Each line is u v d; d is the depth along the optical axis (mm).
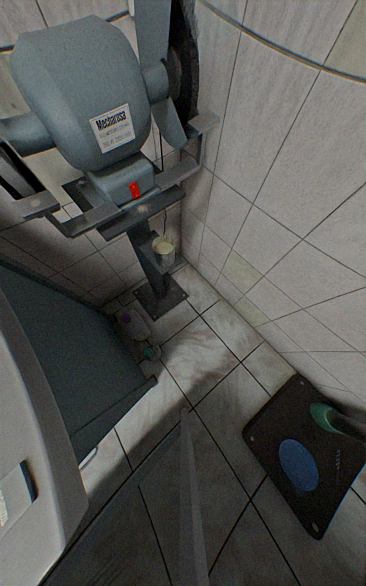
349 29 323
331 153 384
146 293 1229
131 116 326
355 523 847
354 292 506
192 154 664
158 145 635
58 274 777
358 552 825
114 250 871
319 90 361
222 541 820
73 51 281
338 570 810
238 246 753
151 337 1121
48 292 585
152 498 859
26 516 202
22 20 379
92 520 850
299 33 356
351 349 638
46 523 199
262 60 402
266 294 803
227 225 730
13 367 251
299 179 443
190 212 897
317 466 855
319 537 794
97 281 972
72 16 402
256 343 1095
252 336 1111
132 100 317
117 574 806
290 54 373
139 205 449
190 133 453
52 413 251
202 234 930
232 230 724
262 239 628
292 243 549
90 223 379
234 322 1148
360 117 343
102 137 318
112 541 829
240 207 622
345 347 651
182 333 1127
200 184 718
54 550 194
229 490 863
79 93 286
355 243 436
